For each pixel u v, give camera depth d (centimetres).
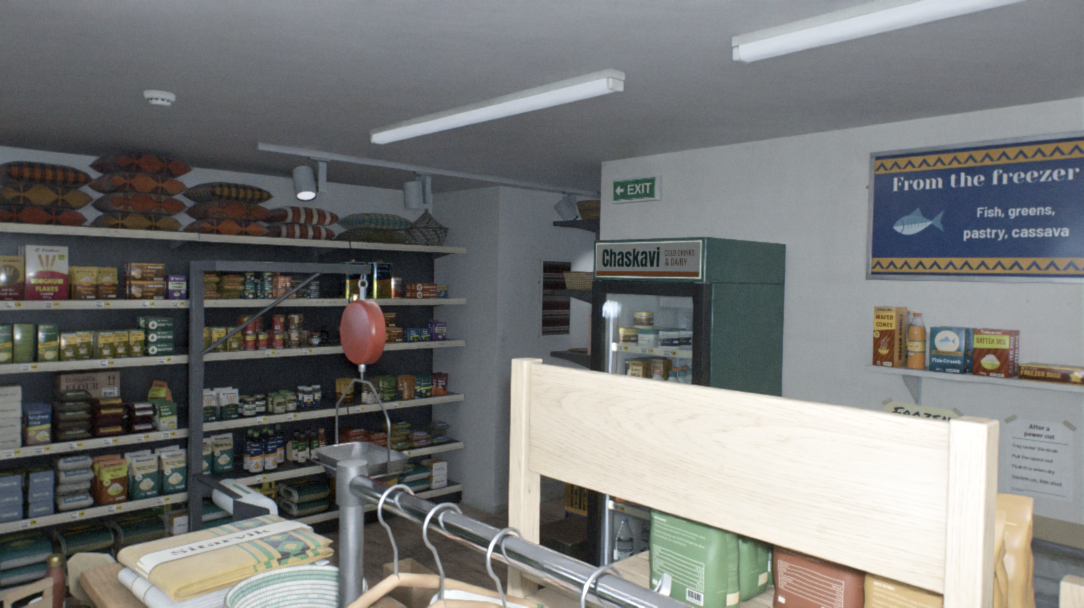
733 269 318.6
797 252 348.0
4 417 377.7
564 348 610.6
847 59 229.0
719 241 310.9
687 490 88.1
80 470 401.4
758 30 204.3
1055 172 273.7
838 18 187.8
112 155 417.1
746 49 207.3
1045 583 267.1
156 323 432.8
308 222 494.7
